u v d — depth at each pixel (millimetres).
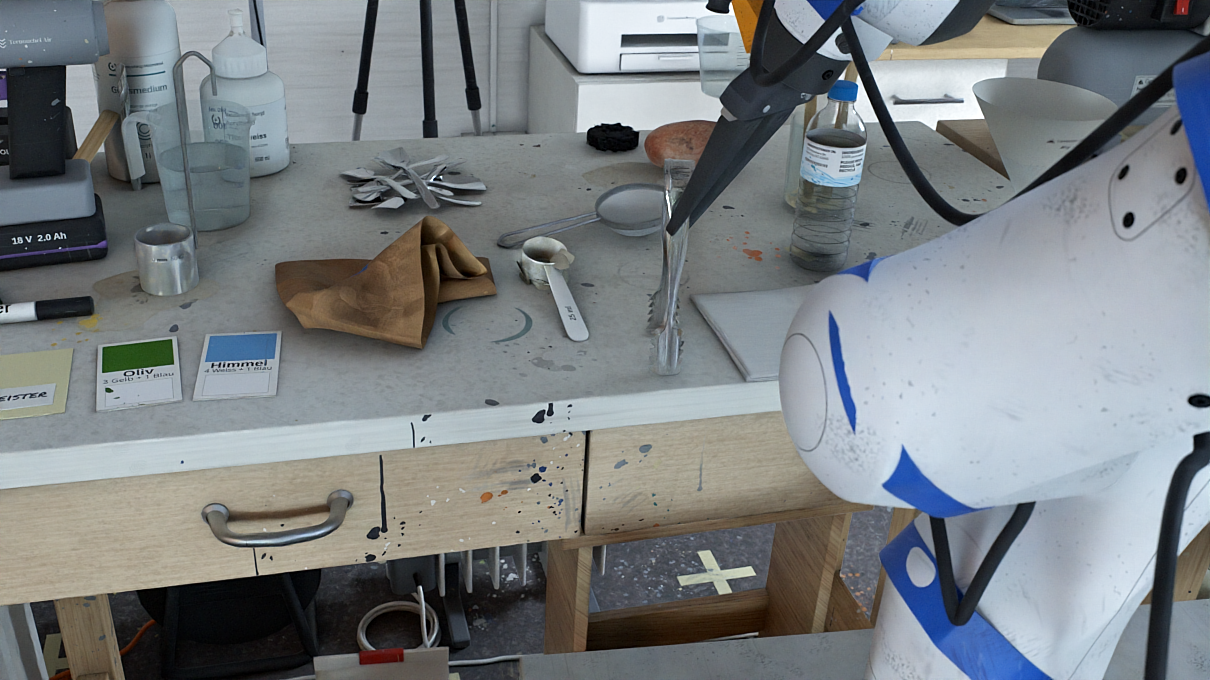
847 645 822
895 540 584
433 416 863
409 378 902
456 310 1005
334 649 1856
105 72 1160
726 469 1015
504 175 1289
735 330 988
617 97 2534
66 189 1014
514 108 3021
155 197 1187
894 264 462
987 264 427
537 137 1404
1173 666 818
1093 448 418
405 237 992
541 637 1905
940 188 1325
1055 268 403
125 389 864
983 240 437
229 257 1073
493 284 1025
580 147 1381
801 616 1586
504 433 886
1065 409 410
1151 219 366
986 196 1311
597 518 1005
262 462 844
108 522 883
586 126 2548
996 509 555
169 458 823
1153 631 372
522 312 1007
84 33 964
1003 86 1236
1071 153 446
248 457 839
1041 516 537
